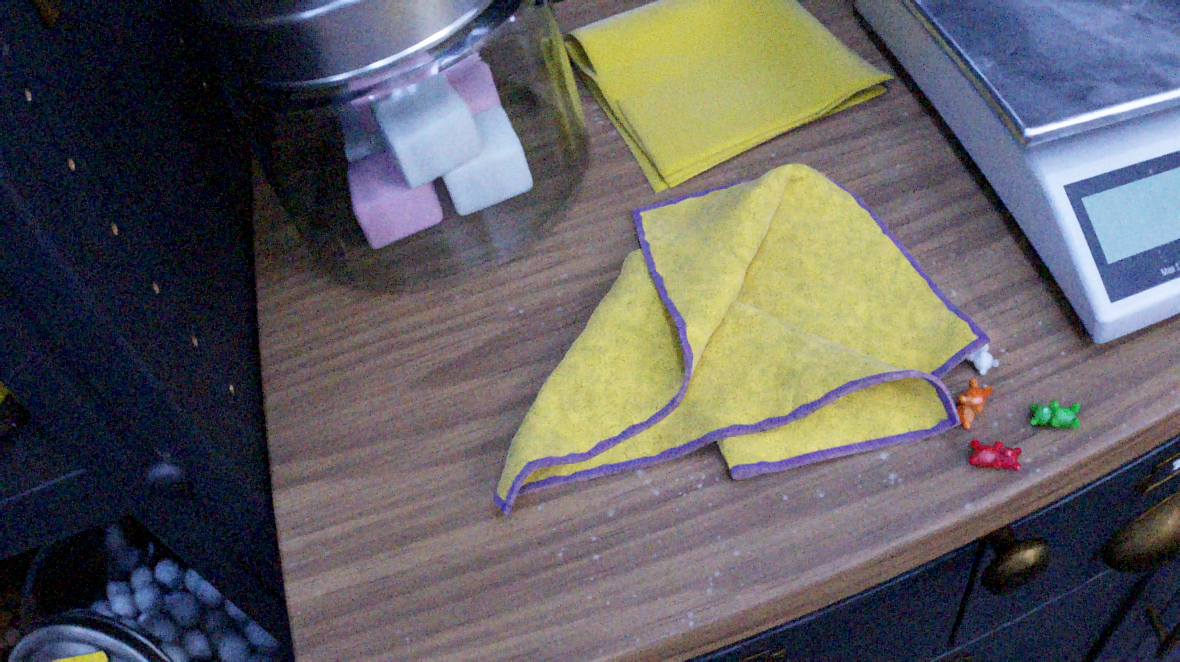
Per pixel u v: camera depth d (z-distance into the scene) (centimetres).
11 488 37.9
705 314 41.6
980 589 46.5
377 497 41.7
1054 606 54.8
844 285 43.7
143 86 43.2
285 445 44.5
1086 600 57.0
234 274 49.8
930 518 36.1
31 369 32.5
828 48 53.0
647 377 42.2
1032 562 37.4
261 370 47.9
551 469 40.7
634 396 41.8
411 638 37.2
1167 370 37.4
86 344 32.6
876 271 43.8
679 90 53.9
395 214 48.8
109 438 36.3
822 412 39.4
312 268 51.7
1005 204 43.0
